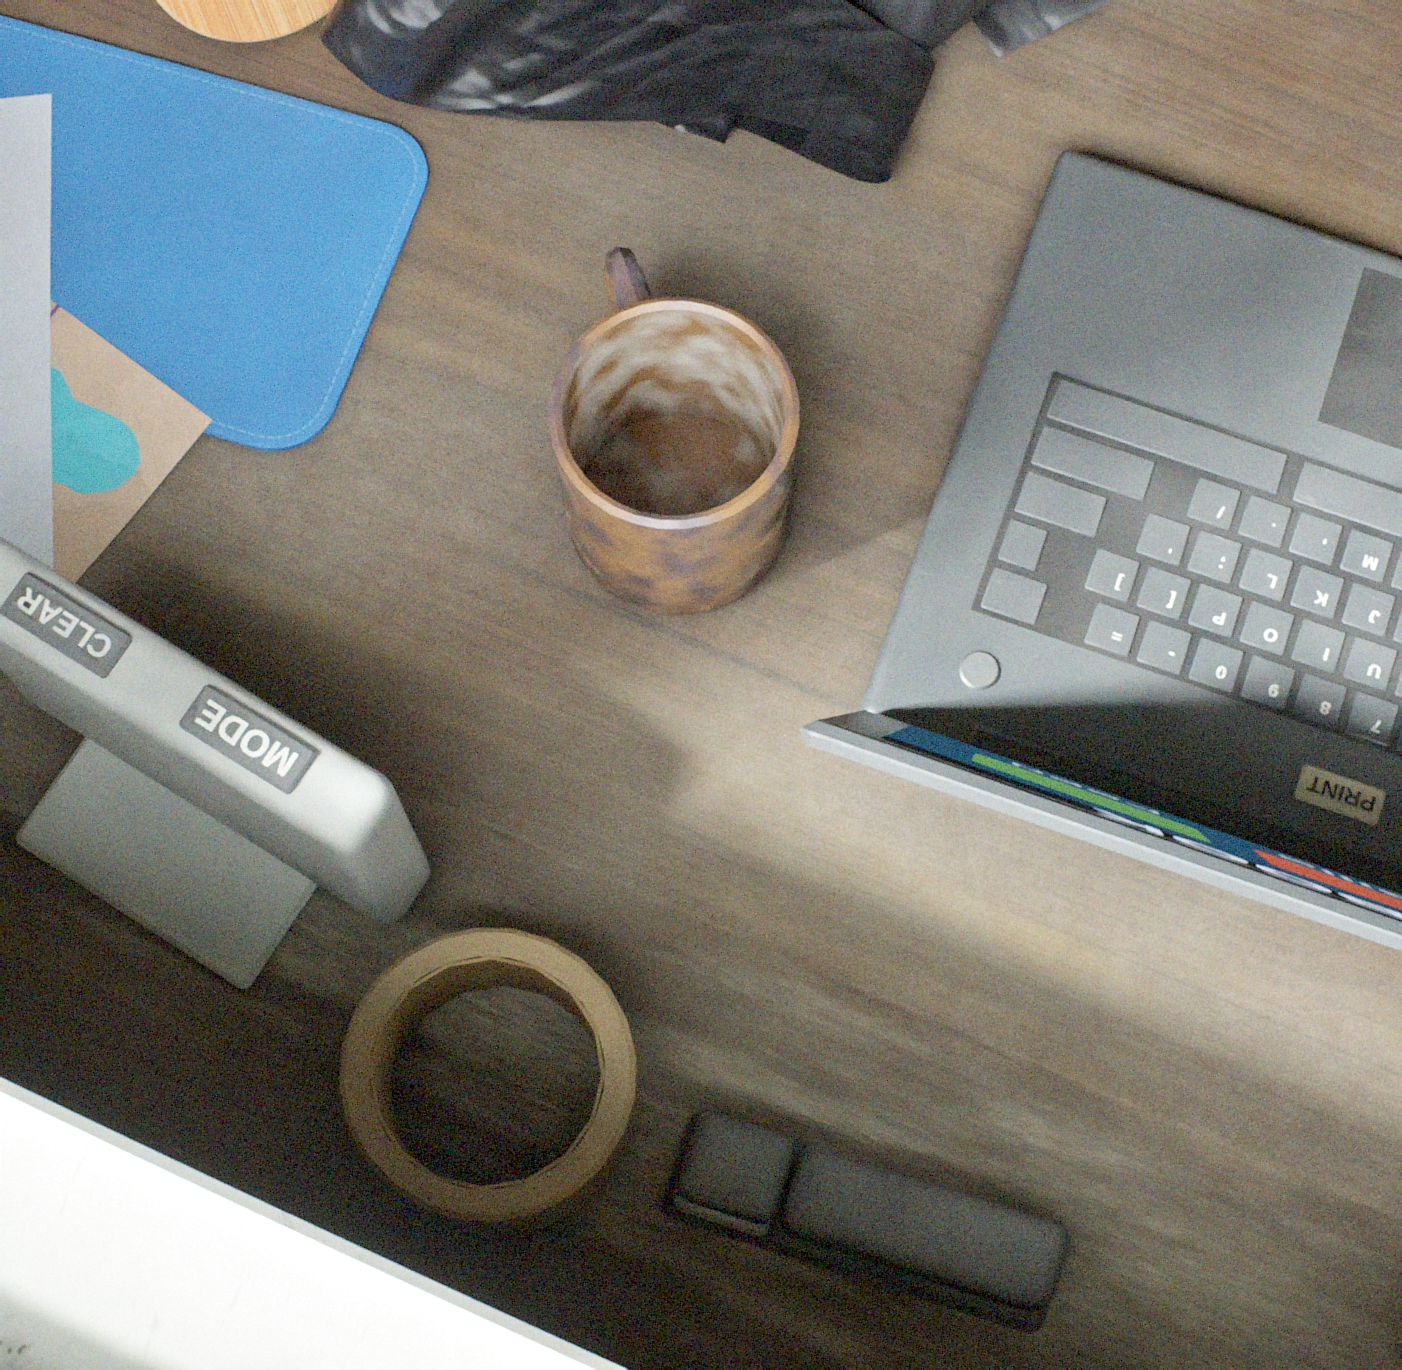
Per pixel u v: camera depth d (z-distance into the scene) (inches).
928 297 39.26
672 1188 35.35
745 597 37.97
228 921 36.50
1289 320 38.29
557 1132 35.81
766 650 37.74
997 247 39.48
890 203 39.71
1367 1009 36.14
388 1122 35.00
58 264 39.51
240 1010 36.38
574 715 37.51
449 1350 23.54
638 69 39.83
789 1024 36.22
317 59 40.56
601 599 37.99
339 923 36.71
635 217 39.70
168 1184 23.99
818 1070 36.03
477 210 39.77
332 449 38.71
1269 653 36.84
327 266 39.42
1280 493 37.52
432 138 40.13
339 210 39.68
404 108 40.29
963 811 37.03
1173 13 40.59
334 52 39.11
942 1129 35.78
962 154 39.93
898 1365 34.90
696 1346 35.01
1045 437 37.76
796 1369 34.90
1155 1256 35.24
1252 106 40.11
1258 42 40.43
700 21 39.80
